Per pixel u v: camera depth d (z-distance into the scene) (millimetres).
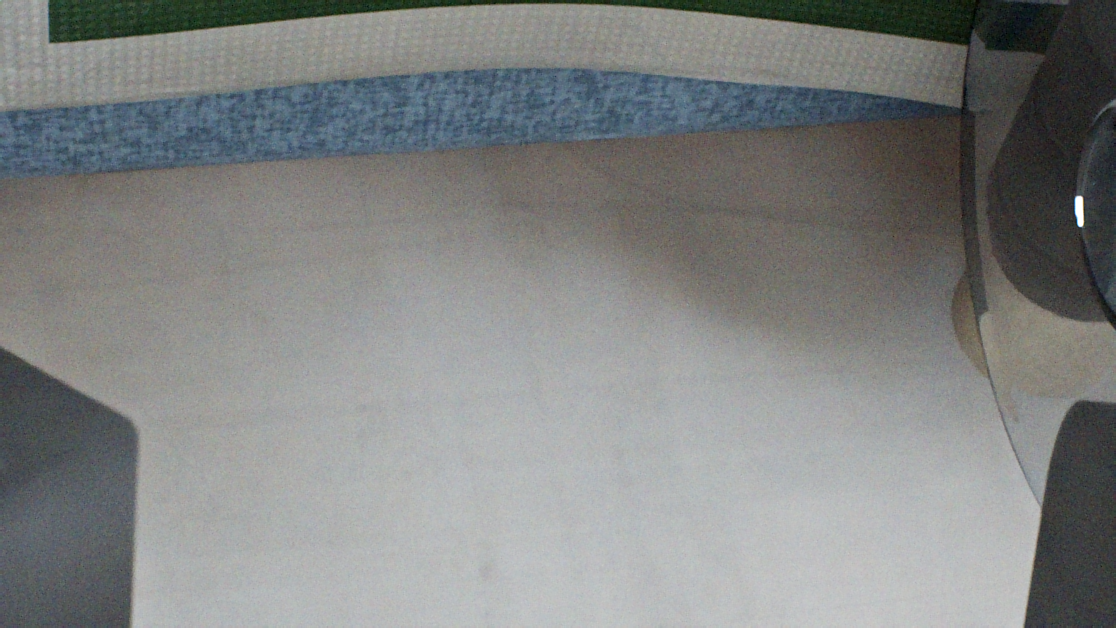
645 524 329
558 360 341
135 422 326
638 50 295
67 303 334
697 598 324
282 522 321
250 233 345
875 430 343
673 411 340
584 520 328
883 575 331
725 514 332
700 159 364
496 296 346
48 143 291
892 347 351
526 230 353
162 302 337
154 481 322
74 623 54
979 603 330
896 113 322
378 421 332
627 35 292
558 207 356
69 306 334
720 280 353
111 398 327
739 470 336
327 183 352
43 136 289
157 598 313
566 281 349
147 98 285
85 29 272
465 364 339
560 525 327
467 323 342
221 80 285
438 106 299
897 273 358
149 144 295
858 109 318
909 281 358
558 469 332
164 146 296
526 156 360
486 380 338
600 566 325
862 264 358
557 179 358
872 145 371
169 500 321
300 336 337
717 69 300
